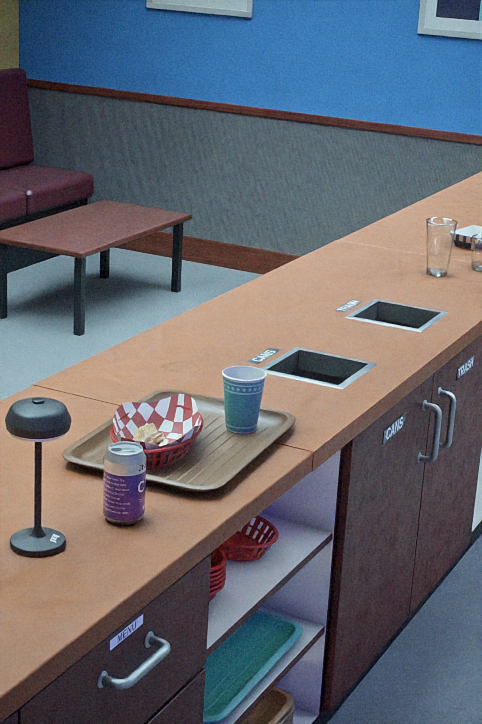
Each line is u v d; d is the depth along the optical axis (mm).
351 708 2975
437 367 3069
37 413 1957
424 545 3267
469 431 3439
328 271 3695
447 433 3138
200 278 7526
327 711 2860
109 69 7783
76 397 2672
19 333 6425
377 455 2815
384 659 3177
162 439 2467
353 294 3489
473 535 3766
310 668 2835
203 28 7443
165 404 2518
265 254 7630
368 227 4229
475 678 3119
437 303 3450
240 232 7674
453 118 6934
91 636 1849
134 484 2114
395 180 7166
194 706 2216
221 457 2415
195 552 2098
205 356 2953
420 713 2971
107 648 1904
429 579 3368
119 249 8045
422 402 3028
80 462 2313
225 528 2183
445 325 3270
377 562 2956
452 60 6856
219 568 2361
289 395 2747
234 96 7466
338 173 7304
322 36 7140
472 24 6755
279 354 2993
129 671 1979
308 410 2671
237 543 2645
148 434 2450
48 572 1980
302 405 2696
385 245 4015
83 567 2001
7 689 1686
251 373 2555
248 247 7671
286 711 2714
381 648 3109
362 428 2688
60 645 1791
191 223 7804
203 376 2829
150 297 7118
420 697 3031
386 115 7094
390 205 7216
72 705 1845
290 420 2553
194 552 2094
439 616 3384
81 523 2140
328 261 3799
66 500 2218
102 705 1924
